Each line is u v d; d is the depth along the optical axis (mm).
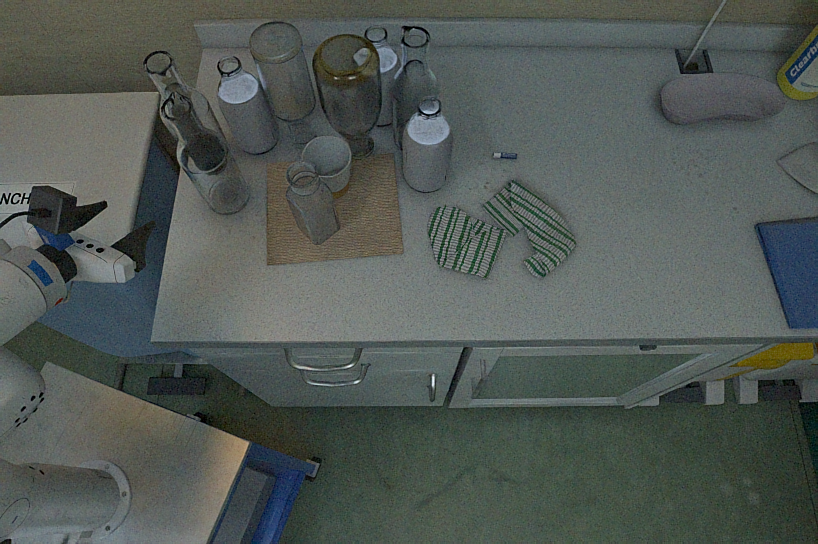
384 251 913
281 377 1223
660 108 1032
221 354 1029
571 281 899
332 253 911
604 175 975
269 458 1061
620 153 993
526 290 893
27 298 559
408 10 1021
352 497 1609
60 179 1010
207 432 920
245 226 932
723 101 1038
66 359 1754
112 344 1490
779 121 1025
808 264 898
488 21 1031
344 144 886
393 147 994
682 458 1654
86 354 1761
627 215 946
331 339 860
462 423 1691
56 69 1141
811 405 1713
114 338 1456
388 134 1004
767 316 879
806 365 1475
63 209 579
